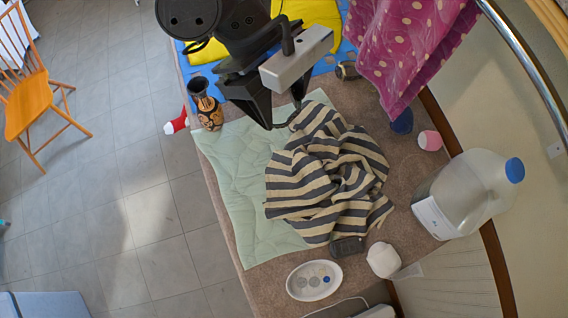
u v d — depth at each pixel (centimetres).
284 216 61.6
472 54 50.5
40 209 146.4
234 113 71.4
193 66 75.7
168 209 151.9
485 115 53.1
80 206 149.3
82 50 189.9
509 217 52.1
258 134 69.6
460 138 64.2
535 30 31.7
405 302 123.9
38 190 150.5
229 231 62.0
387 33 43.6
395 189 66.2
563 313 32.6
